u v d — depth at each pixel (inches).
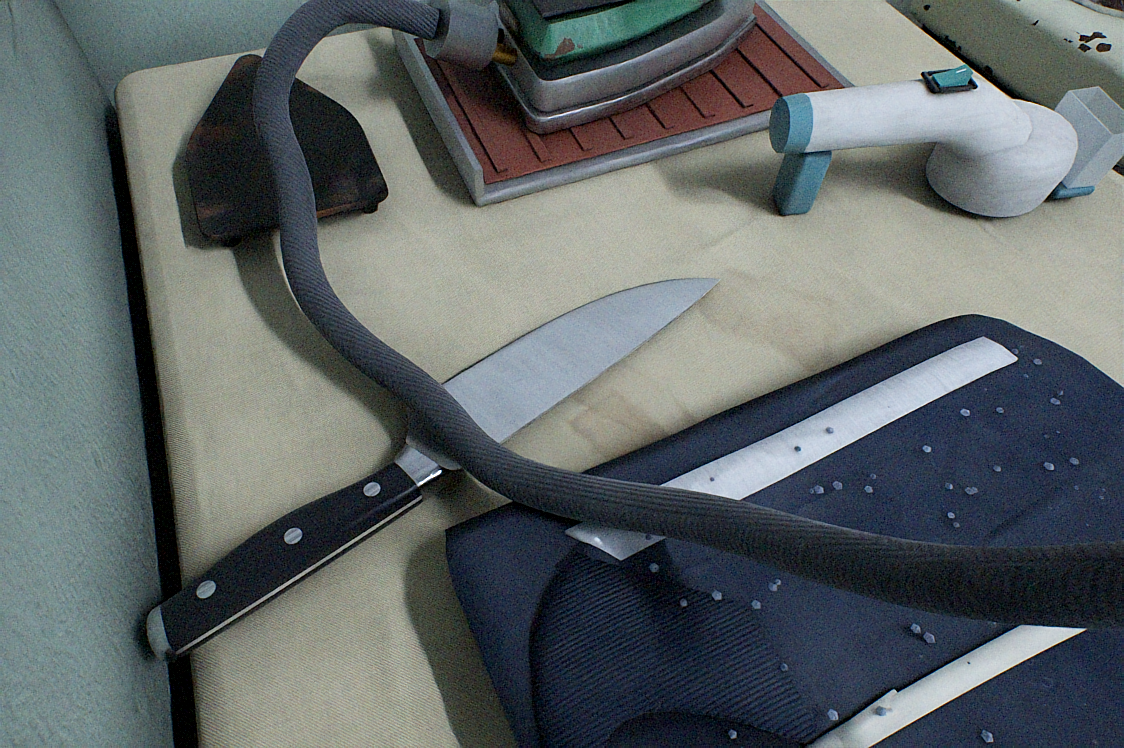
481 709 12.03
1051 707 10.69
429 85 19.87
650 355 16.20
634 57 19.58
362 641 12.62
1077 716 10.66
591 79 19.24
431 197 19.07
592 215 18.76
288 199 15.84
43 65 18.13
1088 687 10.86
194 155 18.68
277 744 11.73
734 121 20.49
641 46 19.87
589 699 10.51
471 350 16.22
